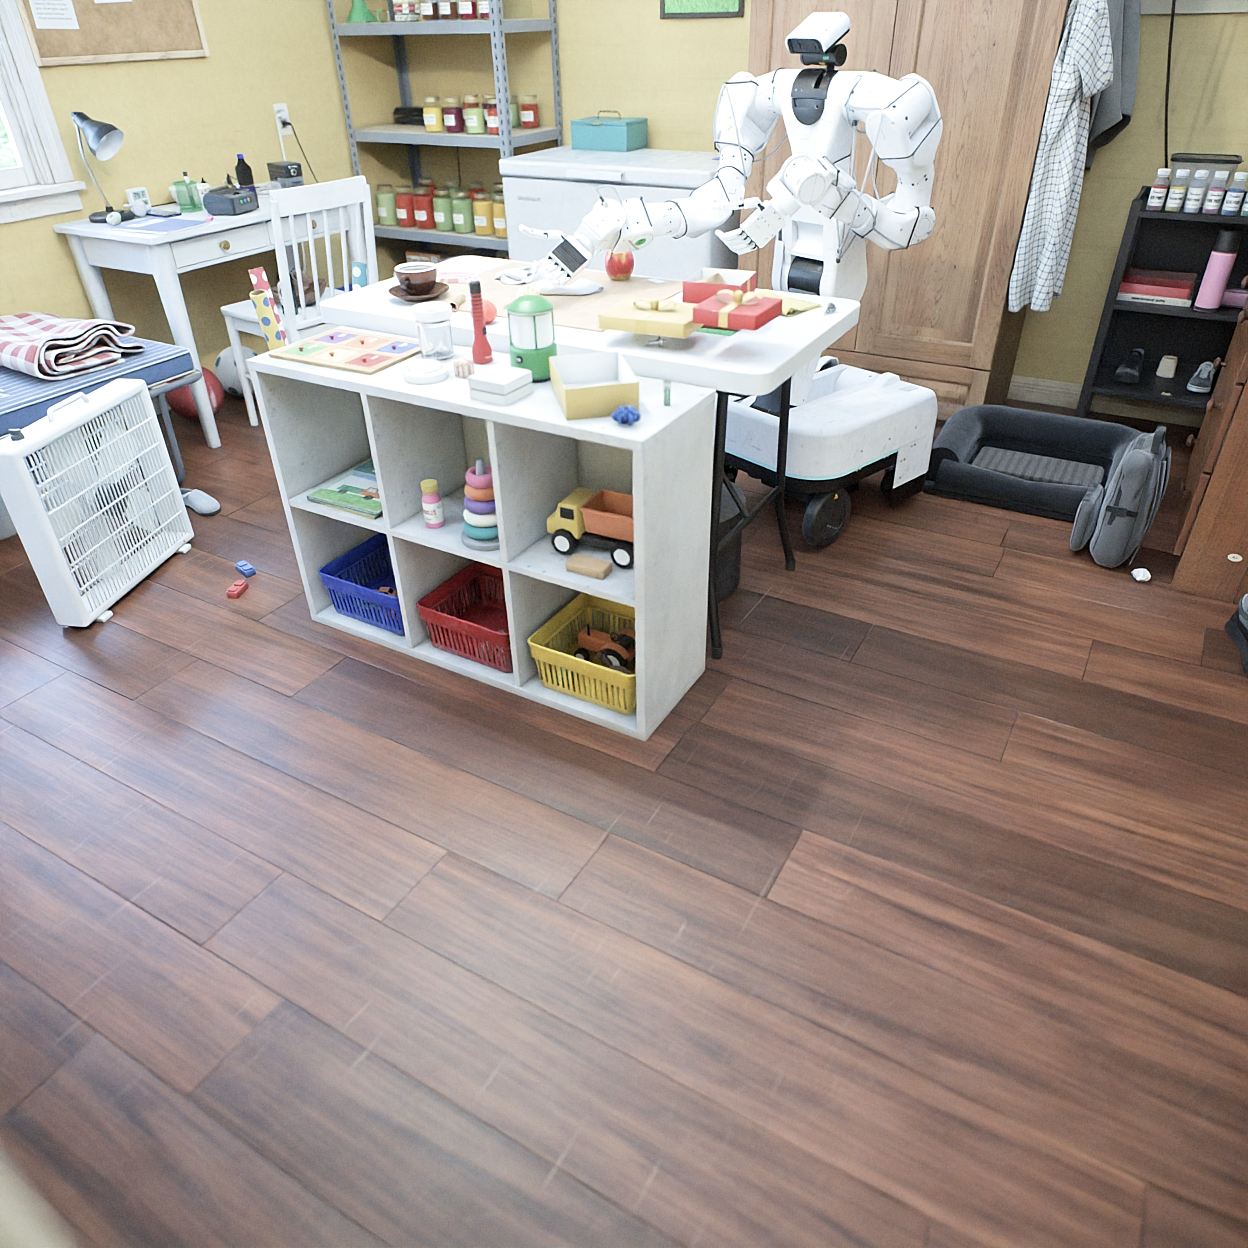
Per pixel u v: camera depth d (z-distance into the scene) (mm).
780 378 1841
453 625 2178
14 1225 237
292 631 2401
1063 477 2889
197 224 3124
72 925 1631
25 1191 1261
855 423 2524
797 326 2034
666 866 1715
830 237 2393
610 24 3774
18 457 2148
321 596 2422
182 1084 1383
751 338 1968
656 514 1744
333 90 4081
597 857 1737
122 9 3226
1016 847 1734
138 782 1936
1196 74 2929
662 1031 1437
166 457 2663
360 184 3147
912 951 1549
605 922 1612
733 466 2739
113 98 3293
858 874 1689
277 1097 1363
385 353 2038
